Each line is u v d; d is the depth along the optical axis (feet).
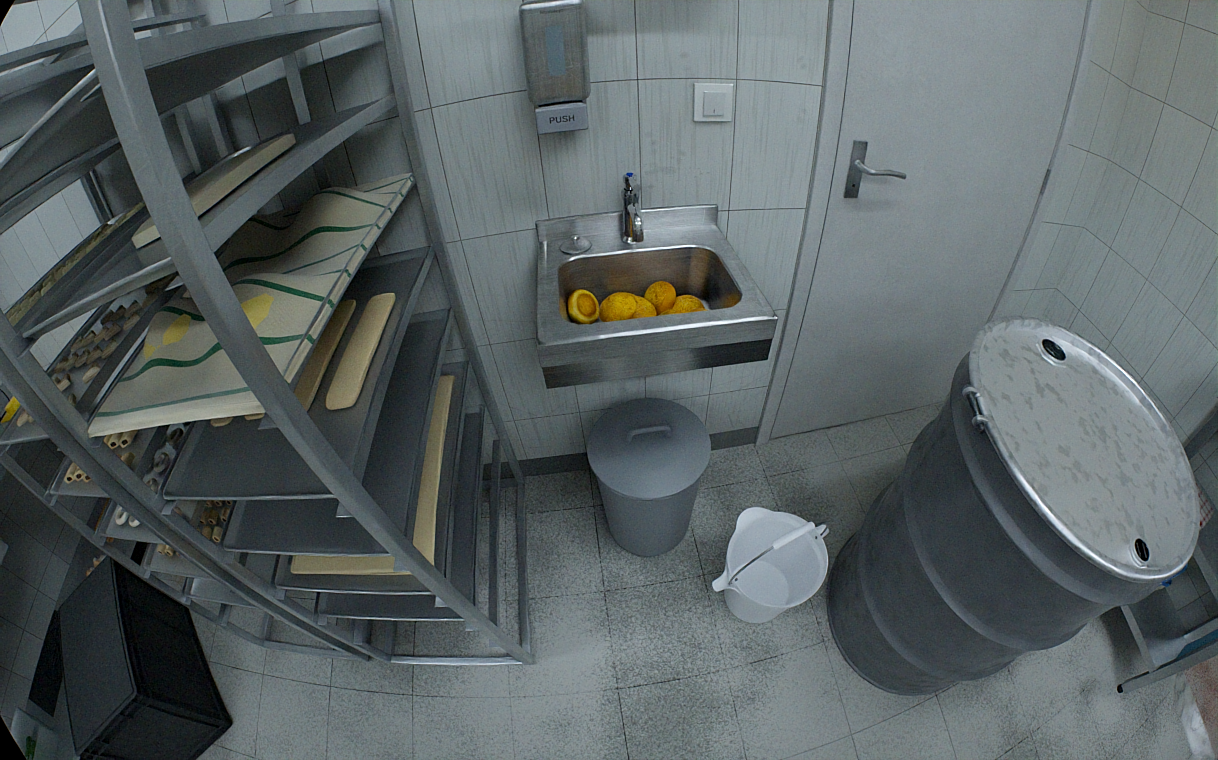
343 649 3.092
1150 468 1.447
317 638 2.809
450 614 2.687
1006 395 2.004
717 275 2.941
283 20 0.986
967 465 1.915
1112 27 1.788
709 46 2.334
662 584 4.103
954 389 2.283
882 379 4.859
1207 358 1.990
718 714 3.136
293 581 2.254
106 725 1.282
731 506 4.688
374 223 1.957
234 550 1.789
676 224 3.165
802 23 2.230
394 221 2.837
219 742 2.374
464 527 3.192
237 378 1.228
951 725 2.606
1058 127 2.674
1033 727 2.274
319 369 2.048
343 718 2.943
